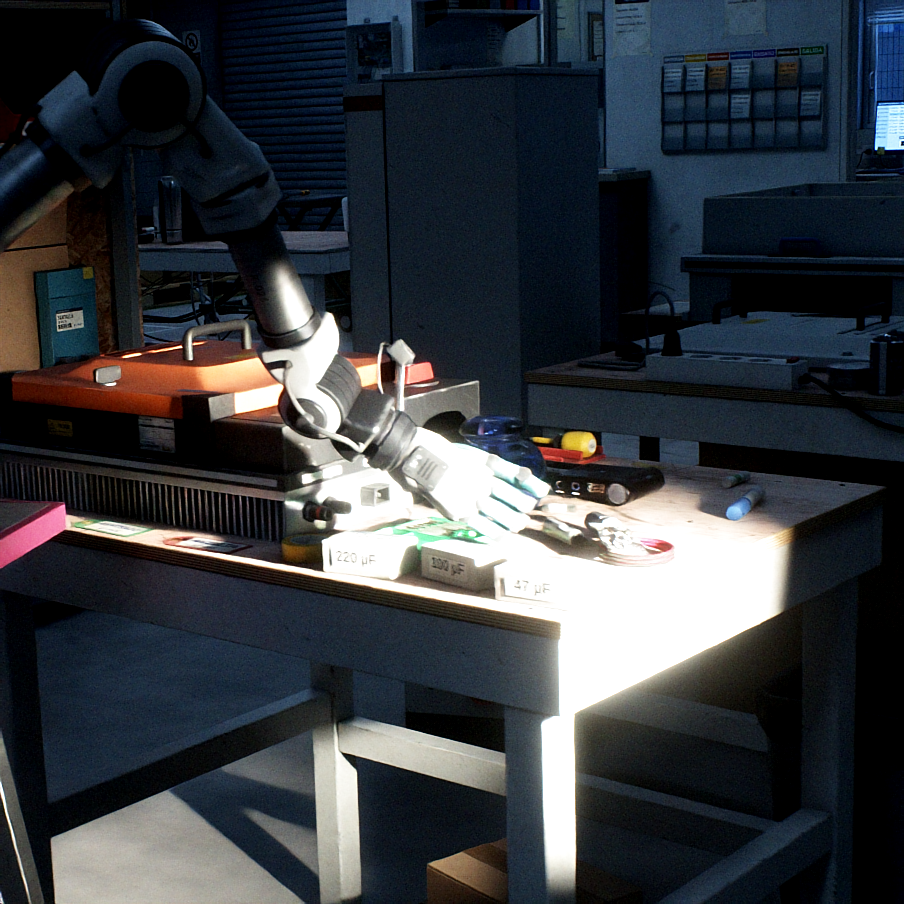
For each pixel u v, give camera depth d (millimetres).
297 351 1768
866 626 3392
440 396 2225
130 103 1598
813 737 2238
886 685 2726
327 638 1900
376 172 3389
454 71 3294
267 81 14696
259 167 1676
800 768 2467
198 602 2029
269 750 3670
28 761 2354
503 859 2435
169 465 2130
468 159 3322
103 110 1601
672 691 3911
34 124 1631
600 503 2162
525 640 1720
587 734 3673
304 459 2044
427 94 3324
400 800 3371
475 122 3304
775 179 8299
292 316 1762
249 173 1674
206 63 15179
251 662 4264
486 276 3354
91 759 3668
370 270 3432
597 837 3159
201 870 3102
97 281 4875
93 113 1604
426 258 3387
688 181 8606
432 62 10276
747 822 2346
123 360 2303
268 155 14817
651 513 2098
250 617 1975
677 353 3055
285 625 1940
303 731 2761
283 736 2728
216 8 14884
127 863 3146
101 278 4862
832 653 2200
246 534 2083
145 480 2173
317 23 14214
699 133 8513
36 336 4763
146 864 3138
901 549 3487
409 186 3371
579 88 3848
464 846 3149
